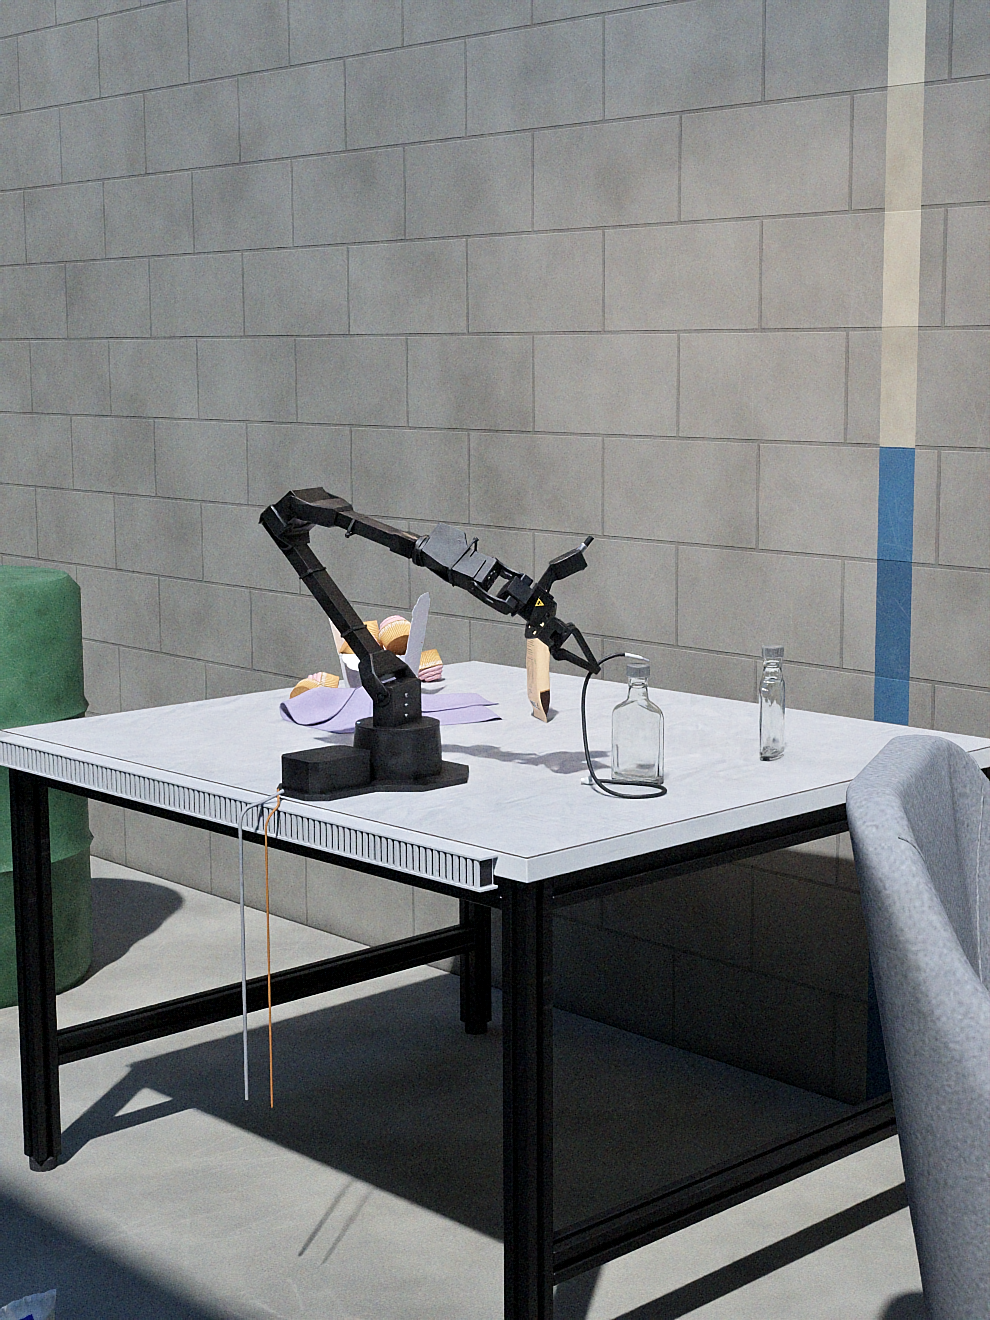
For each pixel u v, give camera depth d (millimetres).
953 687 3554
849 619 3704
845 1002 3803
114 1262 3179
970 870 2255
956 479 3506
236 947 4845
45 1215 3353
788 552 3791
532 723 3473
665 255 3937
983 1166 1839
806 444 3734
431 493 4511
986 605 3488
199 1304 3038
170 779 3052
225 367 5025
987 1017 1832
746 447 3839
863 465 3646
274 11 4739
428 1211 3359
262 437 4944
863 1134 3153
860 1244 3228
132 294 5290
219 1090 3912
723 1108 3805
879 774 2025
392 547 2968
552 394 4202
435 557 2939
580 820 2759
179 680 5317
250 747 3278
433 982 4569
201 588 5200
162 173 5135
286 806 2868
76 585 4539
